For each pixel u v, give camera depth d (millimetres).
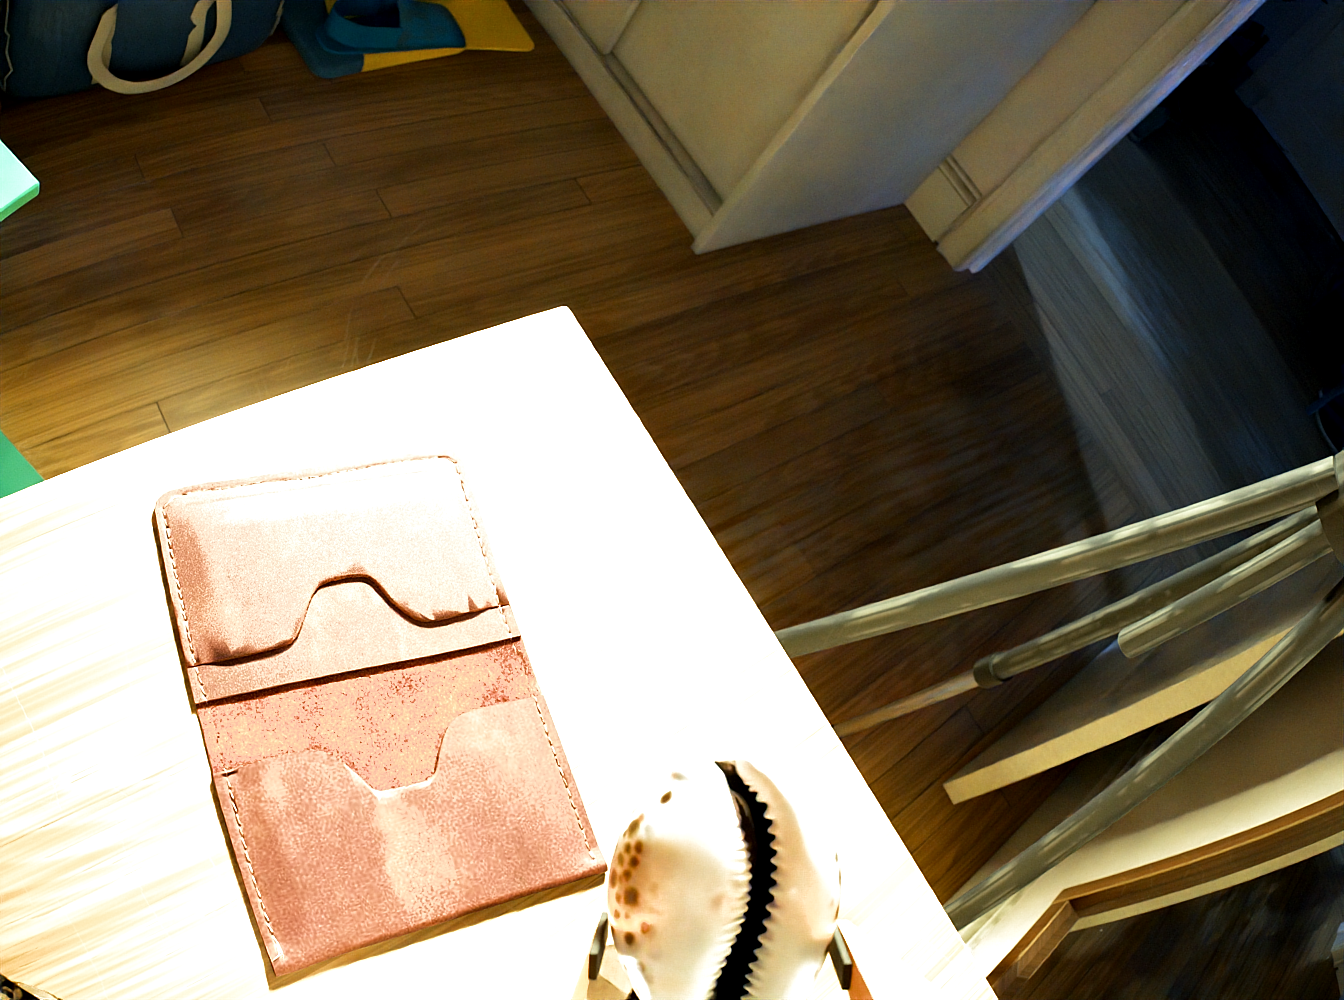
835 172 1732
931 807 1455
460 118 1635
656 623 484
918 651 1571
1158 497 2065
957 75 1615
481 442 484
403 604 429
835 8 1396
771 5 1475
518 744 425
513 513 475
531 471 489
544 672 448
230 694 381
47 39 1160
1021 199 1889
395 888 376
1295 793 949
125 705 362
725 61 1581
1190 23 1485
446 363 494
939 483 1755
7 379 1117
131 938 325
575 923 246
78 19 1170
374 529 437
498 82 1713
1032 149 1841
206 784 364
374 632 419
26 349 1144
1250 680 599
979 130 1911
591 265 1616
